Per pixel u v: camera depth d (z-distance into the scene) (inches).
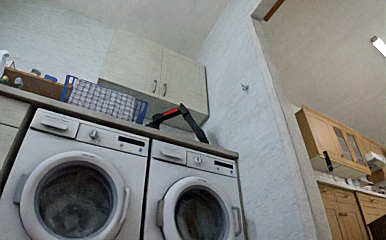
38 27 81.49
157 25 102.48
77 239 33.71
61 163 38.01
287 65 120.98
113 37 79.62
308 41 108.49
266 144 53.04
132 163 46.17
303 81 130.26
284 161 46.88
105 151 44.73
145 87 74.25
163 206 43.32
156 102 76.42
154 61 83.29
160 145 51.06
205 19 100.30
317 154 106.94
